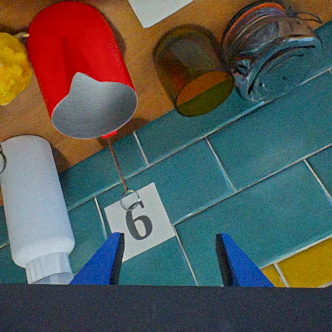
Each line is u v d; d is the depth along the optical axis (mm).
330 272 380
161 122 532
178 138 511
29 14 310
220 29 418
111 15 344
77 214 522
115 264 132
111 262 129
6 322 73
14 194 398
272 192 433
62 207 413
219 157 476
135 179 509
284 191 428
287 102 471
